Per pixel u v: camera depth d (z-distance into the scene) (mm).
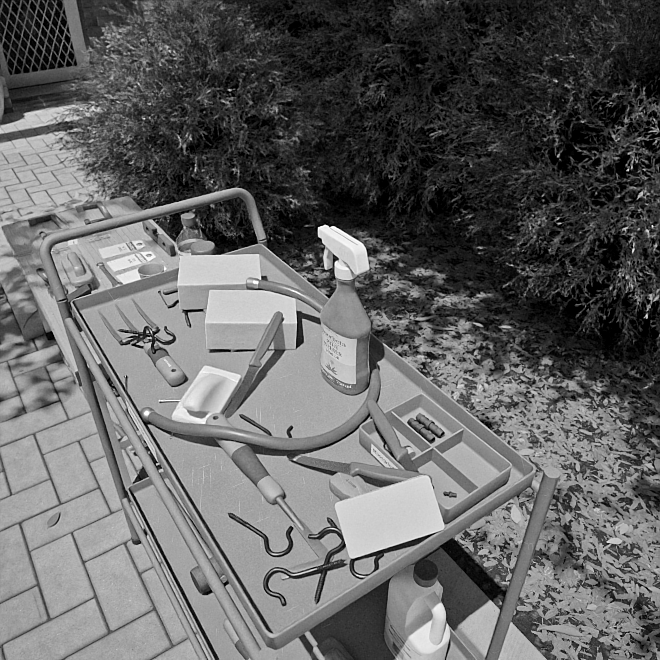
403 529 760
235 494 850
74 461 1898
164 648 1426
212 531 801
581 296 2101
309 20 3039
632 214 1856
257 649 684
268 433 938
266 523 811
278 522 812
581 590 1494
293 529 803
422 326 2408
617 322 2075
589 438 1918
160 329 1170
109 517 1727
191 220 1599
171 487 1563
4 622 1472
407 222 3163
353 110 2605
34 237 2049
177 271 1300
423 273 2747
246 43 2682
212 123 2482
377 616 1283
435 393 993
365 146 2855
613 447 1883
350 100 2581
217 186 2428
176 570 1371
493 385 2121
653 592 1487
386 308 2518
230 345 1099
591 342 2326
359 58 2850
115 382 1009
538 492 868
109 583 1561
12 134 4490
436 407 948
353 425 940
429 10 2522
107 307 1232
